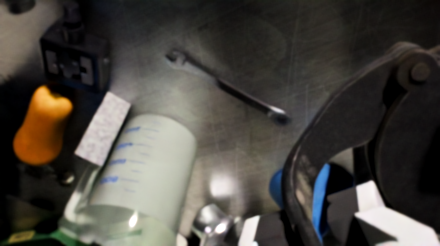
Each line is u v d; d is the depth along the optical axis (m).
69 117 0.539
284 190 0.130
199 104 0.477
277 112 0.451
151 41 0.423
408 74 0.116
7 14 0.431
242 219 0.597
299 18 0.373
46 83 0.498
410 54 0.114
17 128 0.578
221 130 0.504
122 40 0.428
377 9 0.353
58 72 0.446
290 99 0.447
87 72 0.430
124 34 0.422
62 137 0.574
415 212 0.133
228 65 0.428
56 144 0.521
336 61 0.400
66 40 0.407
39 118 0.471
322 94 0.433
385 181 0.129
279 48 0.401
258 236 0.126
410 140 0.123
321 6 0.361
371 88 0.122
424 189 0.130
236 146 0.521
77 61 0.426
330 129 0.127
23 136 0.507
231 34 0.399
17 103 0.537
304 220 0.119
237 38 0.401
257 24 0.385
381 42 0.376
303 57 0.403
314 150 0.130
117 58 0.448
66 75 0.444
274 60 0.412
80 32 0.405
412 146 0.124
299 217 0.121
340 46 0.387
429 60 0.114
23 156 0.520
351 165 0.508
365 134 0.127
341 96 0.123
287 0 0.362
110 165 0.455
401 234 0.095
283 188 0.130
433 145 0.124
